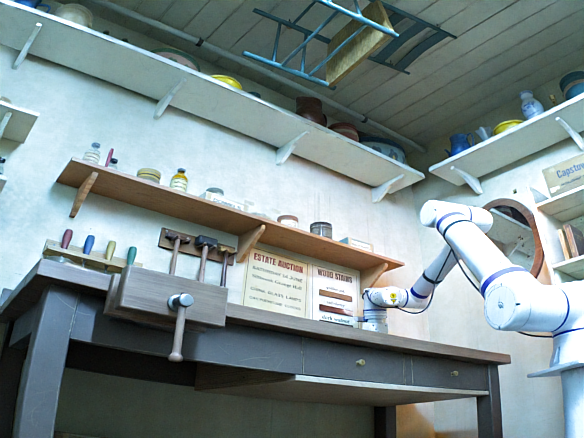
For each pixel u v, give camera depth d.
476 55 2.467
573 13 2.089
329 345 1.387
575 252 1.927
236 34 2.419
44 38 1.838
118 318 1.024
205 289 1.061
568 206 2.079
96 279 1.030
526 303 1.181
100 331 1.030
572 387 1.146
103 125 2.022
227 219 2.026
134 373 1.562
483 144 2.479
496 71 2.568
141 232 1.903
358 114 2.921
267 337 1.279
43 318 0.959
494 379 1.767
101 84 2.112
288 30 2.386
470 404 2.234
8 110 1.566
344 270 2.471
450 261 1.931
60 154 1.840
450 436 2.229
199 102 2.245
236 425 1.742
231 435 1.709
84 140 1.934
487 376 1.765
